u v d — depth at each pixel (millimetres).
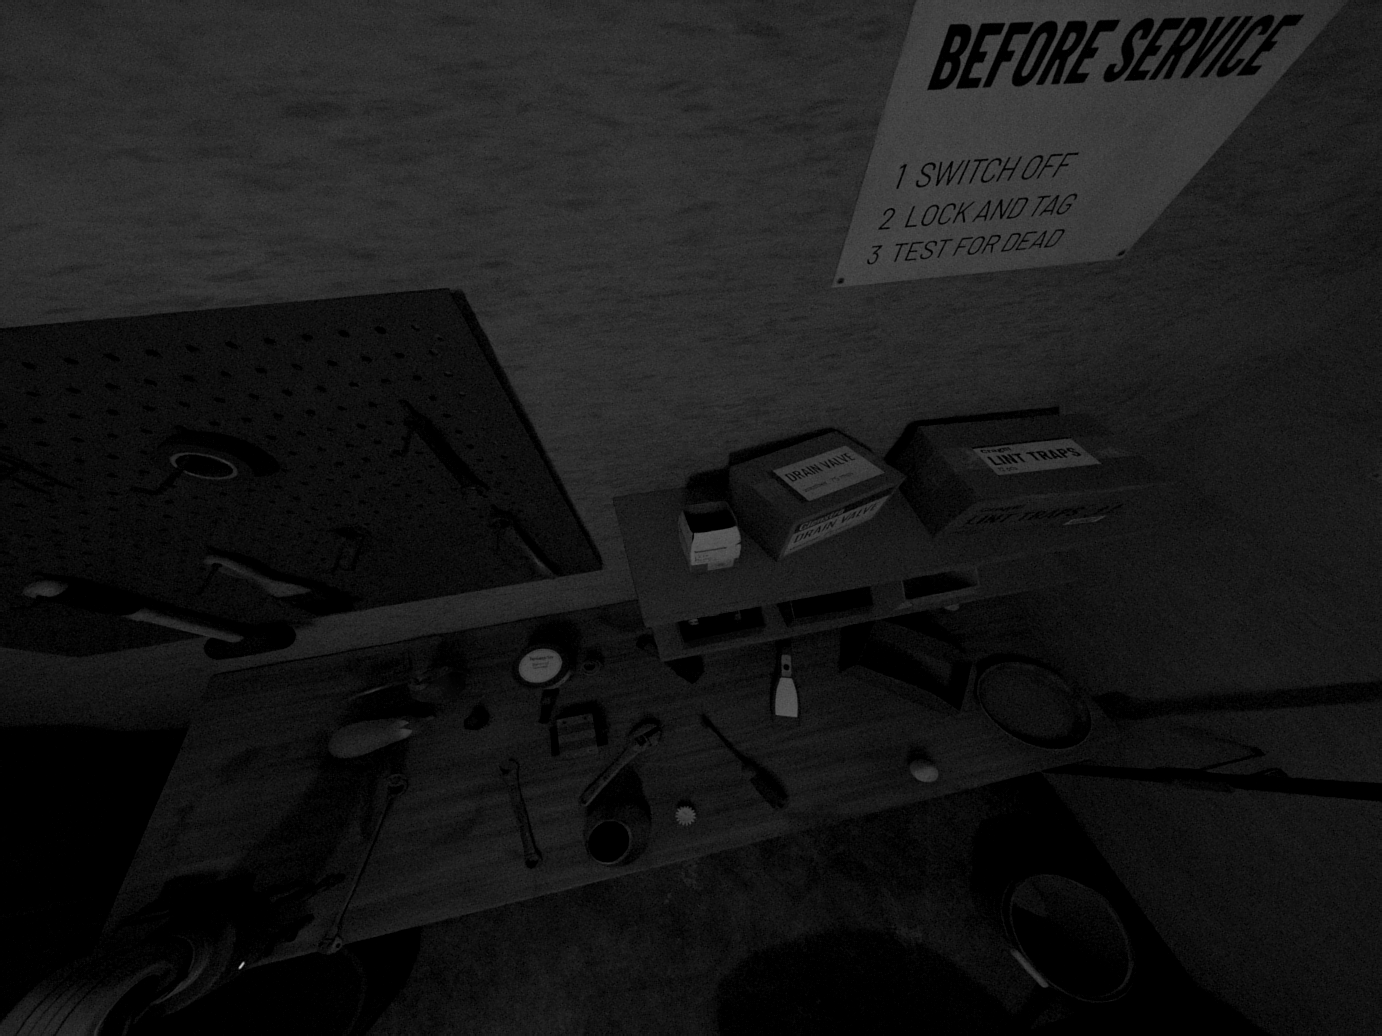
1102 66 282
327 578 642
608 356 411
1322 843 765
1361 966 760
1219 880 945
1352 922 755
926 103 281
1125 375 611
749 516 540
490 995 1187
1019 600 1258
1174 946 1089
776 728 868
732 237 335
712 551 479
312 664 970
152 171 241
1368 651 654
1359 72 317
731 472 511
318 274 303
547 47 229
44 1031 346
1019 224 370
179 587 586
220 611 668
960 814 1437
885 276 390
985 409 618
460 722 884
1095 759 1160
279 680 947
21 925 1103
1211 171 364
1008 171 329
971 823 1421
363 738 808
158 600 605
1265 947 895
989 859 1360
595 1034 1138
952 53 262
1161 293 480
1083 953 1133
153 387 331
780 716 853
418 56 223
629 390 455
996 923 1169
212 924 465
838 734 859
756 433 564
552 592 920
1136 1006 1155
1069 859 1343
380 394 376
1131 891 1165
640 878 1343
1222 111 321
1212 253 443
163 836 767
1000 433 555
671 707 897
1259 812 841
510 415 427
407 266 309
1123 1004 1158
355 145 248
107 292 288
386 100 235
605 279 345
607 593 991
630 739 846
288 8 202
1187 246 429
